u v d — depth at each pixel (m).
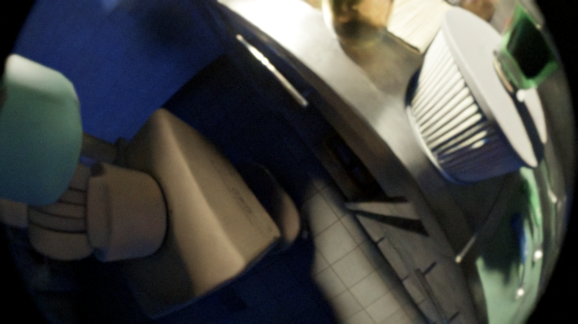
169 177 0.266
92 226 0.120
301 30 0.203
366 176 0.696
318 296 0.864
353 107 0.165
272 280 0.937
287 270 0.940
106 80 0.776
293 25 0.208
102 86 0.778
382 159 0.172
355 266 0.877
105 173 0.158
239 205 0.360
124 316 0.965
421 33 0.163
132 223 0.173
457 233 0.113
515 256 0.065
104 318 0.965
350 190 0.698
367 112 0.161
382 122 0.155
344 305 0.817
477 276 0.088
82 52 0.481
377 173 0.284
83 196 0.119
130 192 0.186
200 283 0.215
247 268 0.222
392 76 0.165
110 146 0.287
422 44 0.156
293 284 0.911
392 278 0.806
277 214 0.783
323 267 0.911
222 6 0.291
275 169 1.107
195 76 1.341
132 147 0.308
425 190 0.132
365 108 0.162
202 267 0.221
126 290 1.054
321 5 0.213
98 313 0.998
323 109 0.331
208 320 0.903
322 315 0.820
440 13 0.169
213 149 0.470
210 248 0.227
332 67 0.180
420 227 0.255
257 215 0.409
